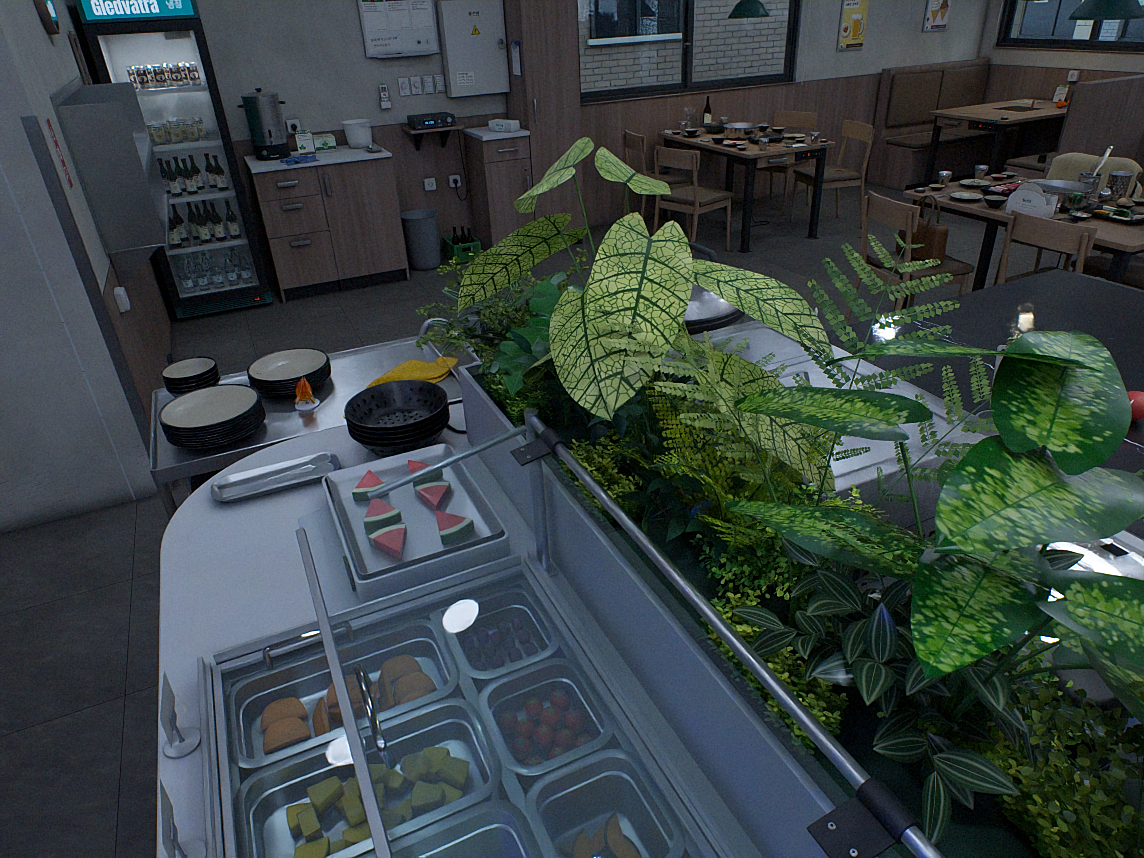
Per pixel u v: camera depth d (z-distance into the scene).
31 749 2.136
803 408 0.765
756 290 0.953
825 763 0.795
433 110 5.702
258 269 5.078
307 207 5.078
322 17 5.141
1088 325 2.310
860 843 0.586
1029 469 0.522
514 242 1.109
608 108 6.281
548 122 5.668
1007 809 0.730
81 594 2.703
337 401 2.049
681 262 0.911
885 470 1.111
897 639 0.711
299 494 1.573
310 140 5.222
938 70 7.333
